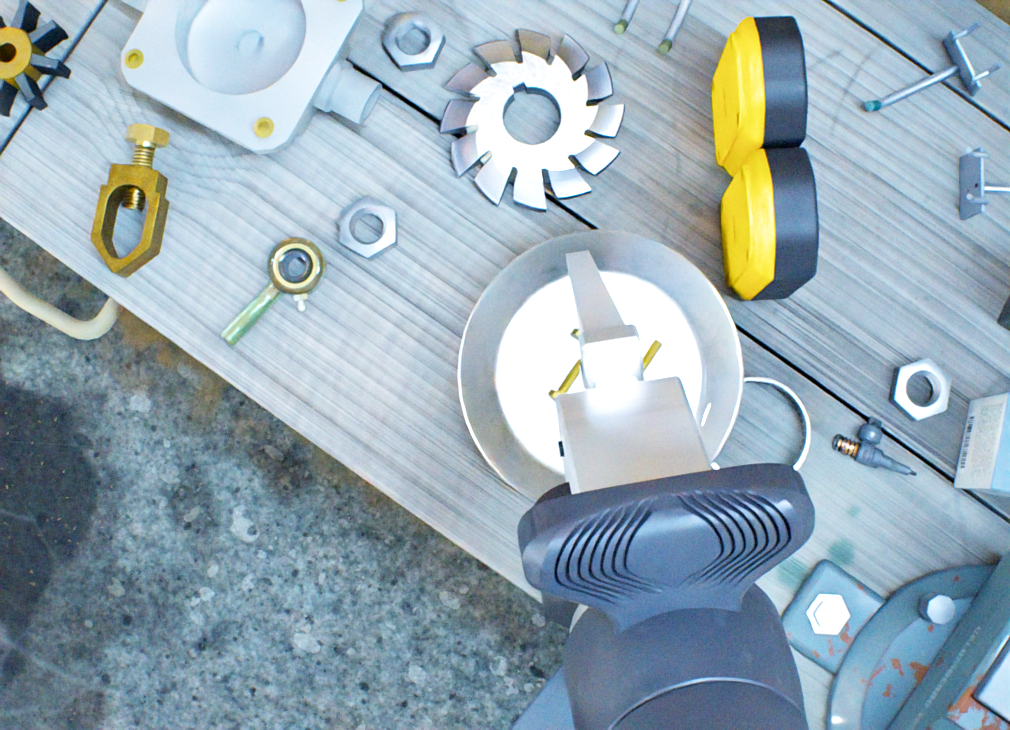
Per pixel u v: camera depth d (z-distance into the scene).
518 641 1.683
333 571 1.691
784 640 0.526
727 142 0.847
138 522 1.699
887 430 0.908
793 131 0.789
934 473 0.905
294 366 0.917
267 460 1.698
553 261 0.888
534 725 1.667
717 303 0.874
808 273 0.789
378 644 1.687
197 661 1.691
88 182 0.925
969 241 0.910
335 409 0.915
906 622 0.874
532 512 0.508
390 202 0.919
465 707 1.682
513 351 0.901
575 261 0.707
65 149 0.926
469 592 1.687
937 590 0.879
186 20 0.882
